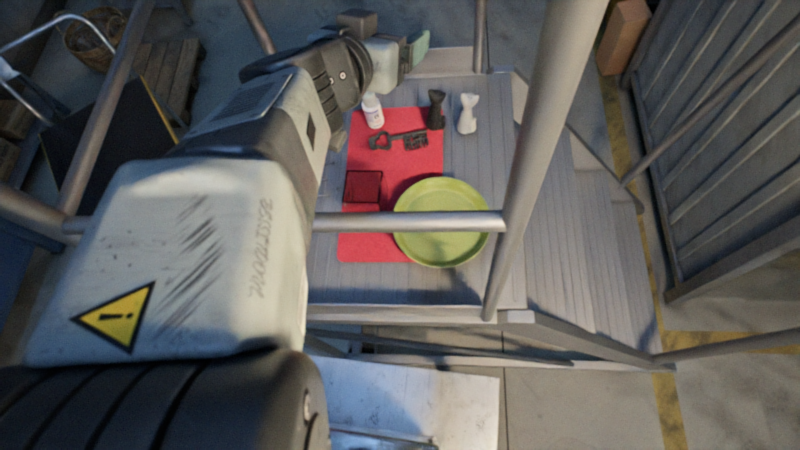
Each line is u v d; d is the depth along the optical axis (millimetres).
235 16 2780
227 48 2671
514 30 2424
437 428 777
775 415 1544
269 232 145
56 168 1617
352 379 830
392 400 806
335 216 434
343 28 421
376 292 885
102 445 88
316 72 346
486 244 895
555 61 214
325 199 989
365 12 440
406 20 2565
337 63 394
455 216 417
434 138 1010
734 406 1571
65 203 489
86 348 115
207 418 93
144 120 1656
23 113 2410
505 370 1722
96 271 130
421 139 1002
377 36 451
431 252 891
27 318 2100
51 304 124
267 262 138
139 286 127
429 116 982
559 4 188
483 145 991
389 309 812
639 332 1478
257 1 2810
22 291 2165
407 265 899
